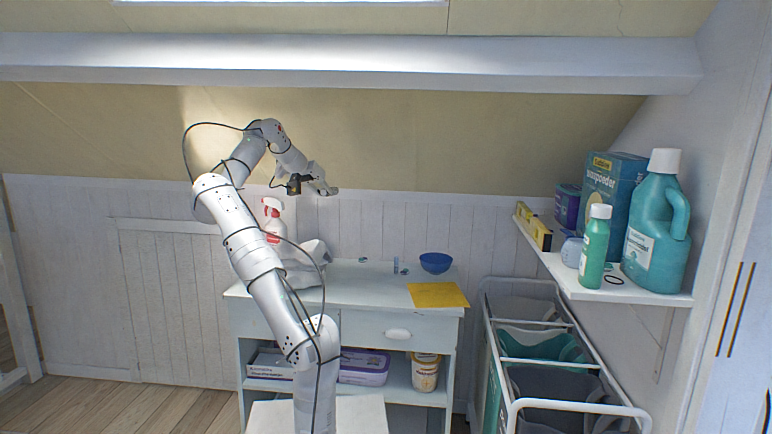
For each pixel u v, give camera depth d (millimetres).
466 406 1874
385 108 1187
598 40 898
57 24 1003
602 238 820
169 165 1619
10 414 1816
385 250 1731
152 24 978
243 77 961
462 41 927
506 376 1143
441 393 1468
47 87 1233
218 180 957
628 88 887
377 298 1363
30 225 1883
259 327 1394
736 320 745
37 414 1820
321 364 818
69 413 1830
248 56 949
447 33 928
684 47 872
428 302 1342
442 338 1331
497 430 1227
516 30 905
